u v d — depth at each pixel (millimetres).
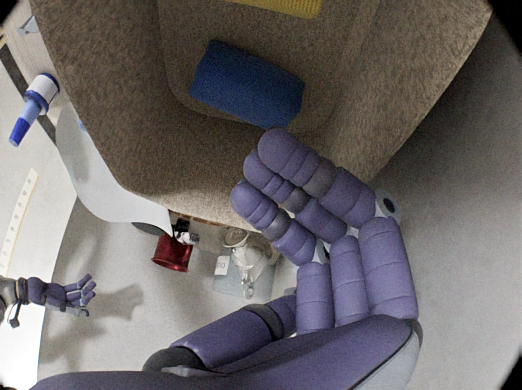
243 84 156
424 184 118
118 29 114
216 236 591
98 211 312
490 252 63
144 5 127
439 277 92
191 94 167
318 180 98
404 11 87
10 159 1379
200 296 733
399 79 96
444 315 81
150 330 682
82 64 98
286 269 552
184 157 221
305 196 115
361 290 101
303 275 128
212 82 155
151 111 194
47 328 633
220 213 209
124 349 651
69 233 766
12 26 146
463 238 81
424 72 76
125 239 777
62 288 532
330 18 139
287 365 52
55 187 2038
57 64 82
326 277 124
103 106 129
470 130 82
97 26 96
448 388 61
